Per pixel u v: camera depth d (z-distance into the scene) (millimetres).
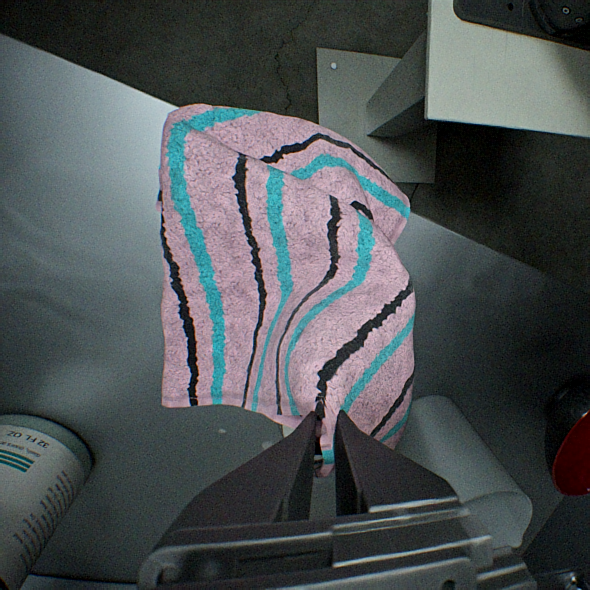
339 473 105
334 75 956
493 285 304
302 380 137
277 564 52
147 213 199
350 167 219
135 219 198
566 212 1407
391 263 199
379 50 983
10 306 187
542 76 295
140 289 211
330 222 189
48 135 169
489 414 358
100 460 236
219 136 192
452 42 261
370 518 59
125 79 803
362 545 53
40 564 244
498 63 278
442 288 287
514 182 1279
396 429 193
